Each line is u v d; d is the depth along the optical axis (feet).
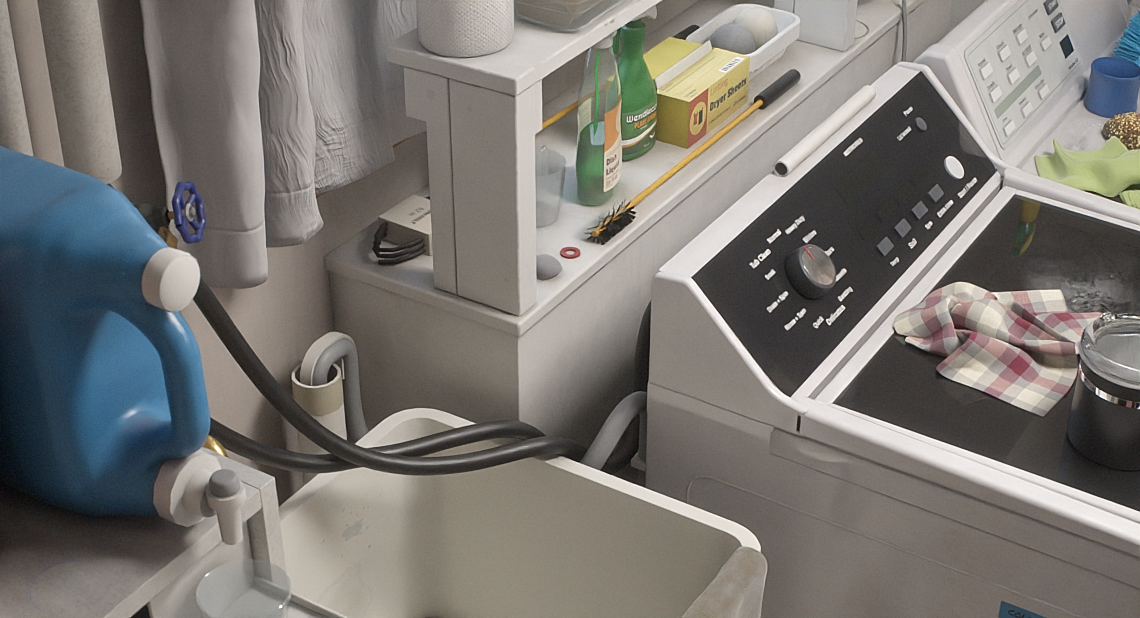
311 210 6.244
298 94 5.914
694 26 8.673
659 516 6.528
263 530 4.457
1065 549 5.997
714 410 6.546
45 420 4.002
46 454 4.075
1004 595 6.256
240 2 5.449
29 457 4.106
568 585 6.976
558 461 6.711
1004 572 6.200
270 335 6.929
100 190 3.893
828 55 8.577
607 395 7.593
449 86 6.252
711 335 6.359
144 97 5.839
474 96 6.212
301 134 6.015
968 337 6.542
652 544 6.617
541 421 7.139
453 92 6.255
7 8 4.842
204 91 5.647
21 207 3.842
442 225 6.642
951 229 7.428
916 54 9.546
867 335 6.848
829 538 6.573
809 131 8.568
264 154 6.050
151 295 3.756
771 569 6.825
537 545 6.960
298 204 6.187
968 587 6.328
